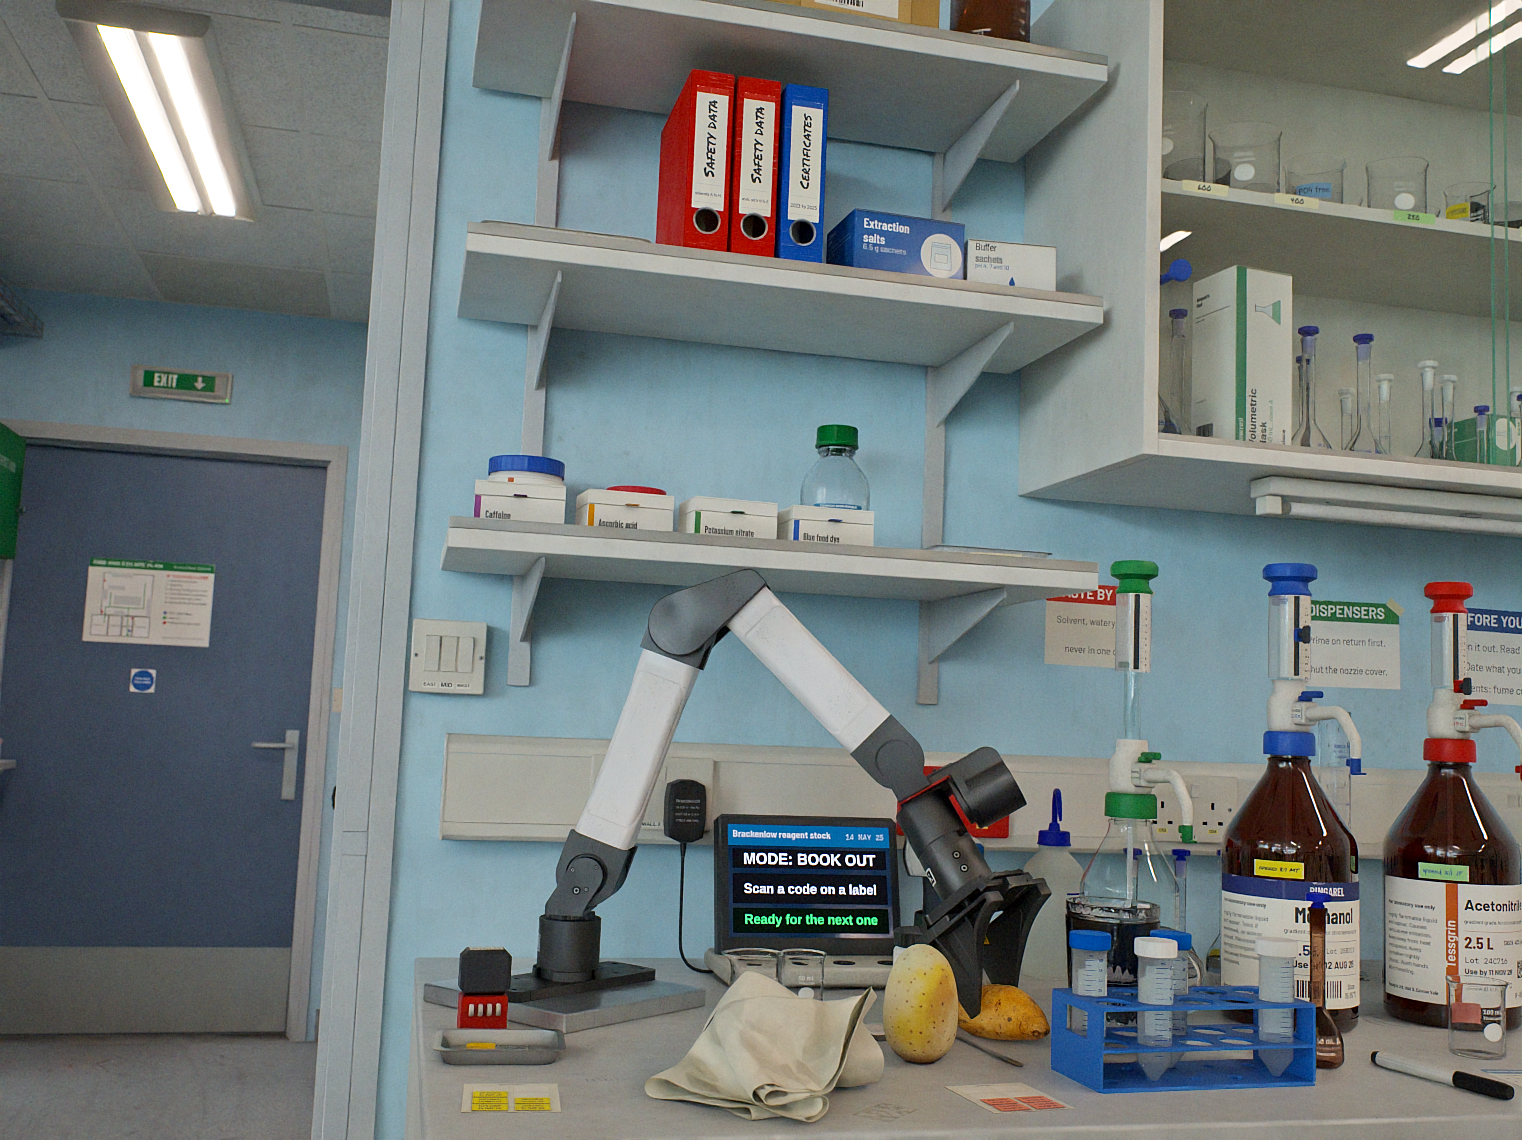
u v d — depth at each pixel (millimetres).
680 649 1444
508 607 1757
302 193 4073
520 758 1690
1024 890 1402
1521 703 2090
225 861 5190
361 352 5393
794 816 1715
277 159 3825
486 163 1800
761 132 1646
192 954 5135
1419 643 2059
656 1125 1039
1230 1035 1271
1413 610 2062
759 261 1578
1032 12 2002
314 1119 1686
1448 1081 1261
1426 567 2073
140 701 5170
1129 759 1491
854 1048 1152
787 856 1691
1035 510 1935
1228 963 1519
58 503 5164
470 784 1674
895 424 1899
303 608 5332
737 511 1583
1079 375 1770
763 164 1643
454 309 1774
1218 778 1893
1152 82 1647
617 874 1436
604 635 1782
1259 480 1715
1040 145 1930
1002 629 1909
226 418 5257
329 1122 1647
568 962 1432
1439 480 1692
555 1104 1082
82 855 5080
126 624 5180
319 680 5243
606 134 1840
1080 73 1694
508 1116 1046
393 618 1714
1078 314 1665
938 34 1655
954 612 1788
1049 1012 1519
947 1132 1058
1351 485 1718
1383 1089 1240
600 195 1831
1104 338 1711
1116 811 1487
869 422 1890
